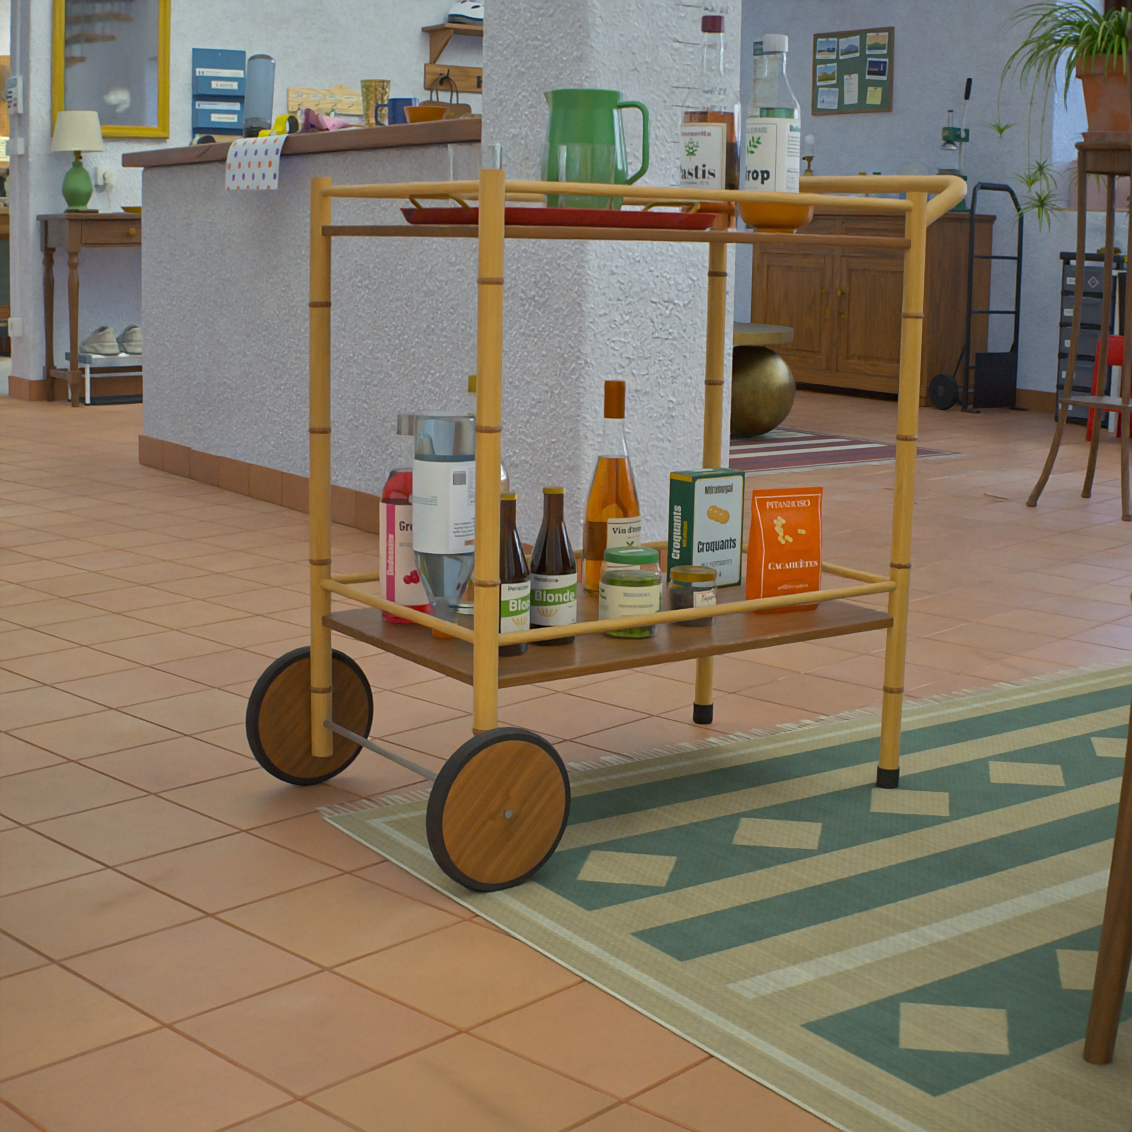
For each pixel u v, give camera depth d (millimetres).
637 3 3449
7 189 10790
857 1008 1698
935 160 8497
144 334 5531
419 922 1910
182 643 3181
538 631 2022
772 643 2237
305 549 4151
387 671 3012
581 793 2362
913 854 2139
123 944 1821
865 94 8820
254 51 8030
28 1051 1563
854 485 5434
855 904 1974
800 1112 1493
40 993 1689
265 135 4666
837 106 8993
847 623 2318
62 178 7607
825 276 8600
